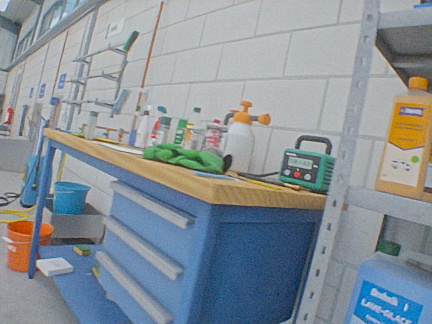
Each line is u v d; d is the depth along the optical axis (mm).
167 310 701
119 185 909
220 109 1600
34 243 1668
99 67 3033
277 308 963
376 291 617
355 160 1049
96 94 2970
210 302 738
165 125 1624
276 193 718
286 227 912
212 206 628
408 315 554
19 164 4704
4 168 4556
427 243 845
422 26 574
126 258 869
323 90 1178
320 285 602
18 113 6720
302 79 1257
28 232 1924
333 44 1167
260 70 1434
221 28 1690
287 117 1287
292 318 1133
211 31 1753
